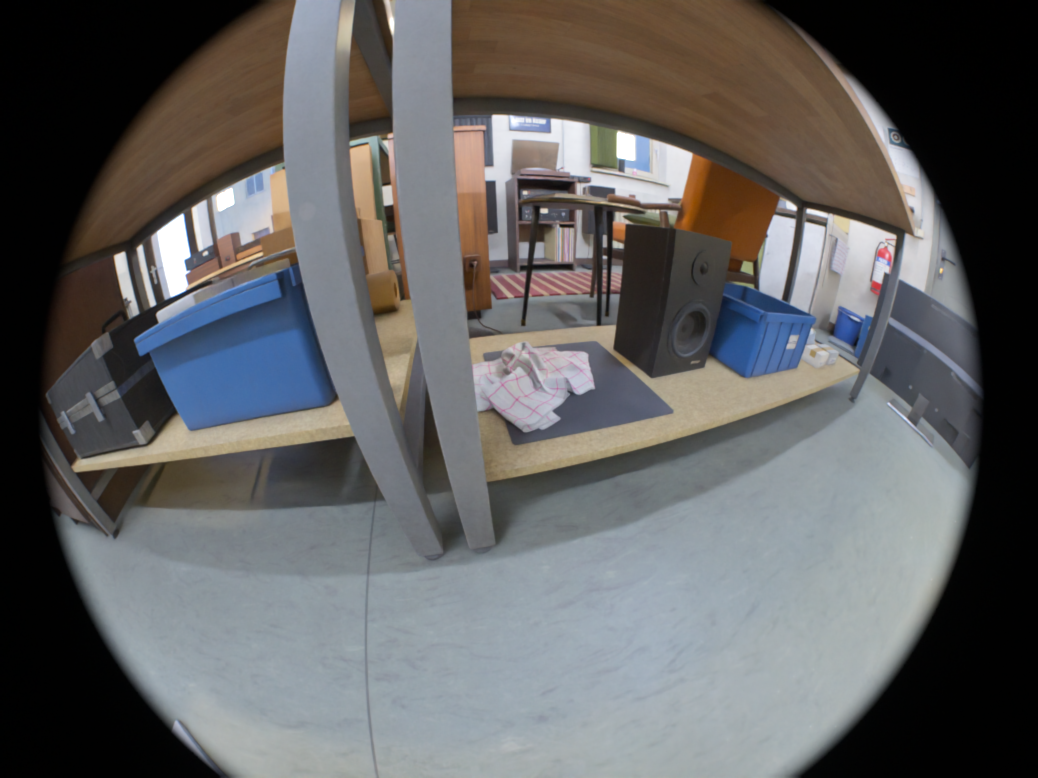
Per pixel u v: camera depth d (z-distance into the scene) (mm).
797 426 596
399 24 72
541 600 345
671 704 193
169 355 204
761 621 247
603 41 196
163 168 164
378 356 234
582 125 2020
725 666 213
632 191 2500
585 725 193
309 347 270
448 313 207
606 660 263
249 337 238
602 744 168
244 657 201
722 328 595
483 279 1208
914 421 450
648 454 571
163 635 145
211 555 328
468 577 377
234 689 149
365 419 239
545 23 168
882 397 677
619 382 542
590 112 477
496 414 475
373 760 138
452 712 213
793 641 197
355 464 570
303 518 443
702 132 459
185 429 273
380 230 886
